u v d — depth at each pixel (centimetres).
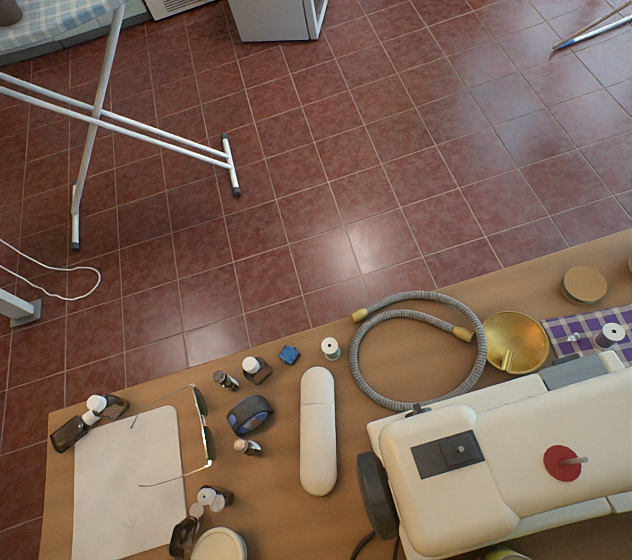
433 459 41.9
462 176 181.1
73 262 197.0
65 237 204.4
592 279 74.4
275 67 232.2
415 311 77.8
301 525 67.2
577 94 189.3
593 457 39.8
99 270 192.4
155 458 75.2
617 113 181.4
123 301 182.9
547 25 210.5
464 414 43.5
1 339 185.1
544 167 176.1
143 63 254.1
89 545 70.9
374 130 200.8
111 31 141.7
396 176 187.1
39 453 159.7
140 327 175.9
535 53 204.1
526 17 215.5
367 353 77.2
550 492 39.3
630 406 41.1
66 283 192.5
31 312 185.3
